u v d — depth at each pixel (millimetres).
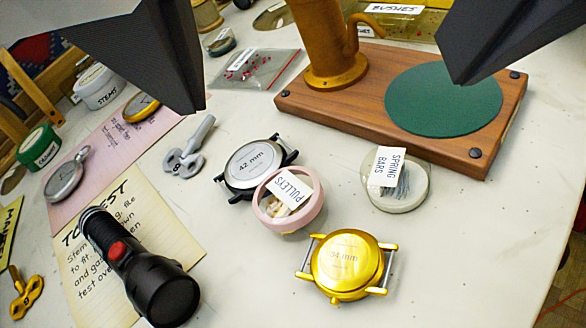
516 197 157
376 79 231
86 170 312
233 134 265
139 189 261
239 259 190
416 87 211
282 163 214
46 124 367
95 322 191
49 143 357
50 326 200
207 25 423
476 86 194
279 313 162
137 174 275
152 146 295
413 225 168
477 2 60
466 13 64
